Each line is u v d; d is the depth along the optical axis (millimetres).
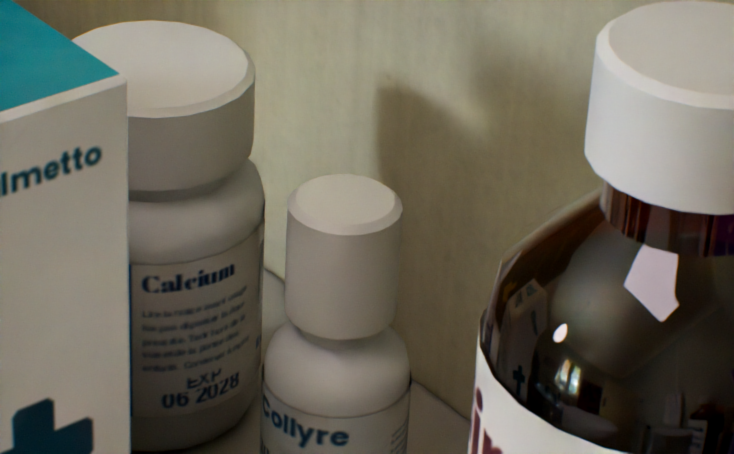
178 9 478
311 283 367
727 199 271
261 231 409
